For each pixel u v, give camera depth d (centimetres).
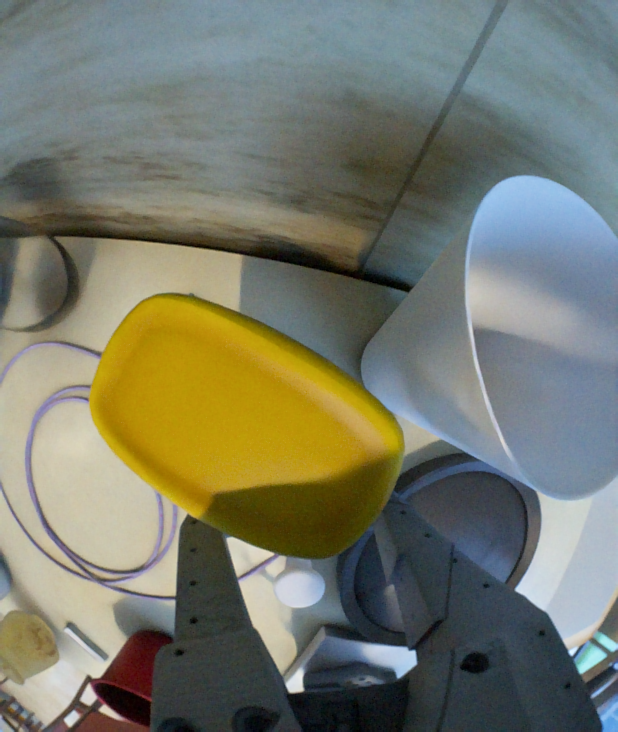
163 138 10.1
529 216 6.8
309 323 19.8
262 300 19.9
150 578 17.7
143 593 17.4
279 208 15.4
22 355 18.9
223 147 10.7
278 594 14.7
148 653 13.8
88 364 19.1
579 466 5.8
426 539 5.8
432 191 10.9
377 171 10.7
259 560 18.2
